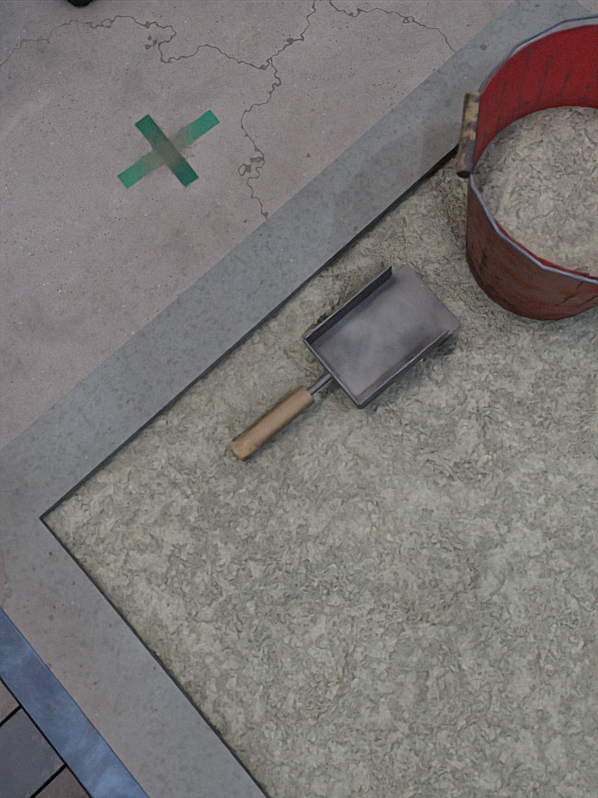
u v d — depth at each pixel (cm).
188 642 110.4
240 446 112.8
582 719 106.6
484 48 125.3
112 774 105.4
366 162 122.2
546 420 114.9
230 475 114.9
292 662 110.4
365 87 124.8
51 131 125.2
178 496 114.5
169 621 111.0
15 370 117.3
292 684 109.8
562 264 104.3
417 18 126.9
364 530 113.3
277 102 124.8
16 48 128.4
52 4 129.8
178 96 125.6
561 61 102.0
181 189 122.4
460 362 117.2
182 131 124.3
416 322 116.5
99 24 128.7
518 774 105.4
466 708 107.4
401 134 122.9
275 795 106.0
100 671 108.1
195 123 124.5
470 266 118.5
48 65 127.6
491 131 106.9
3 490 113.7
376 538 113.0
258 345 118.9
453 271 120.1
